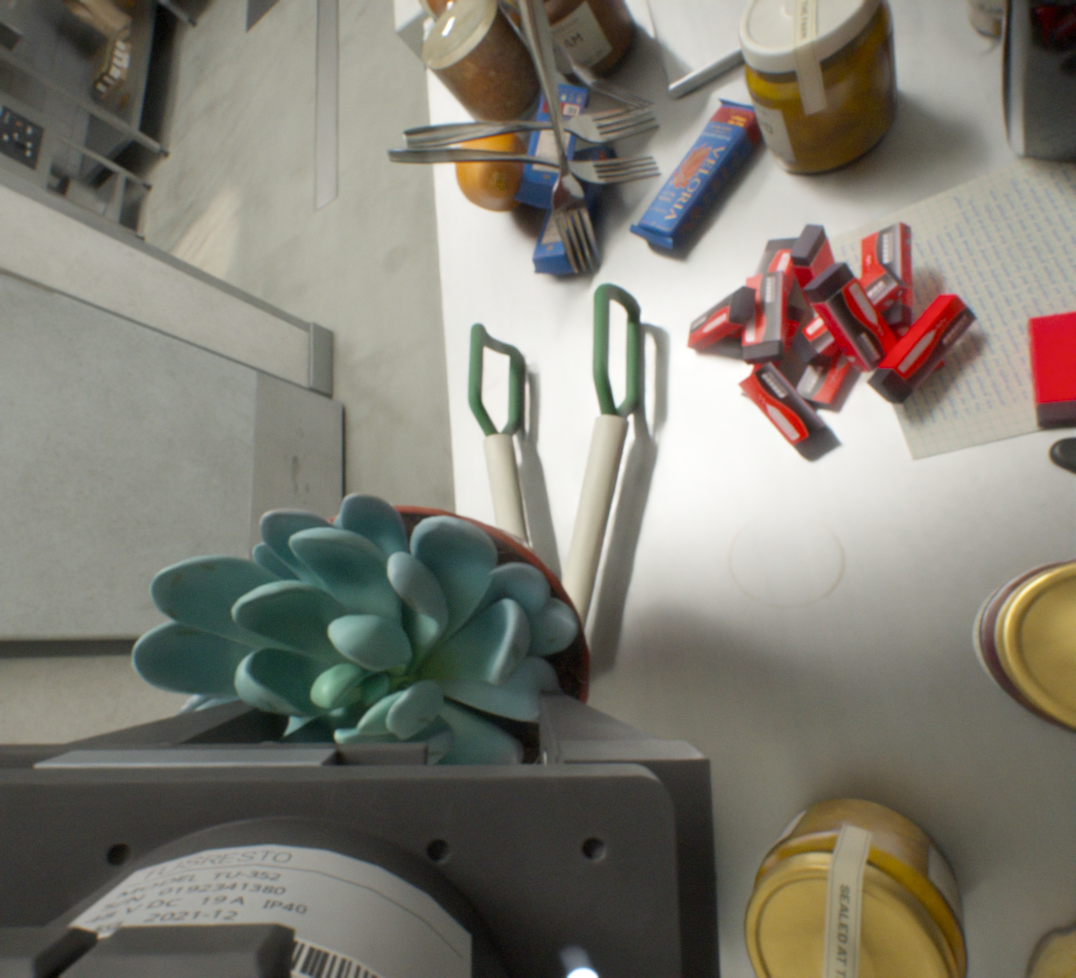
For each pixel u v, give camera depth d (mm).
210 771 82
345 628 154
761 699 335
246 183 2767
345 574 170
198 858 66
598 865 78
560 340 469
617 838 79
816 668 324
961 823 278
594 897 78
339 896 62
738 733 337
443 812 79
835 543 333
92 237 1511
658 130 465
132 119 3222
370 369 1970
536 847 79
